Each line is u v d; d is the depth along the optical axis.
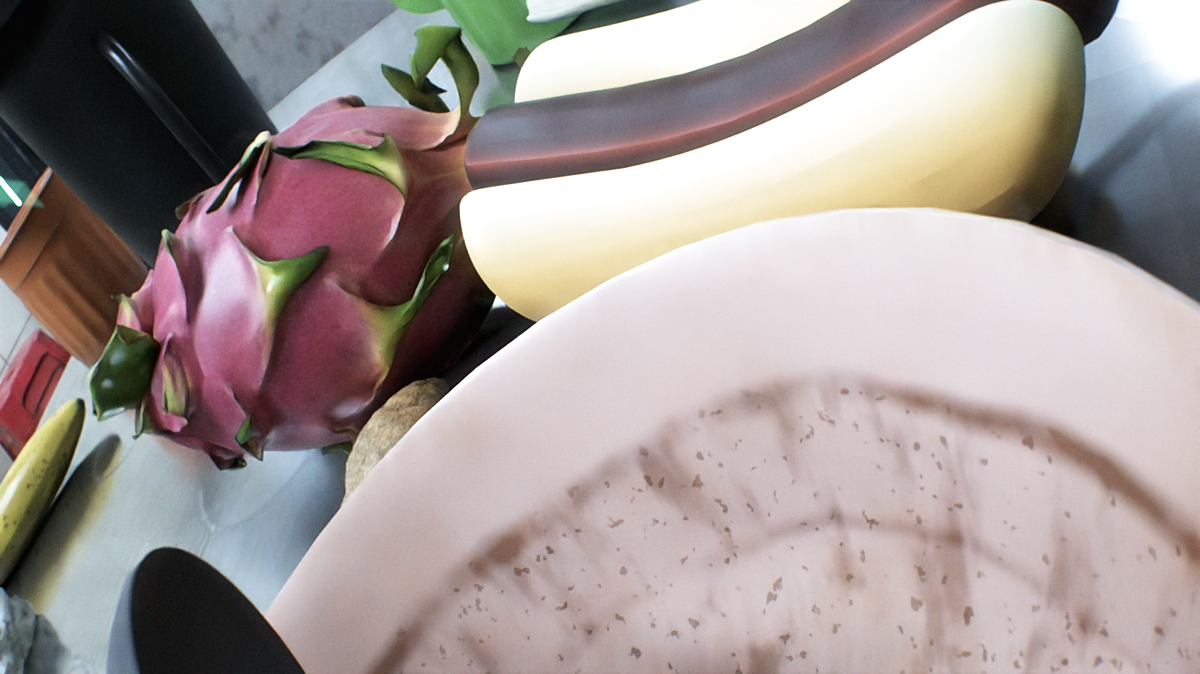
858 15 0.145
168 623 0.086
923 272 0.085
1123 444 0.071
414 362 0.224
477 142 0.197
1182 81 0.144
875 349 0.094
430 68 0.216
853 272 0.092
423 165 0.217
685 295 0.106
